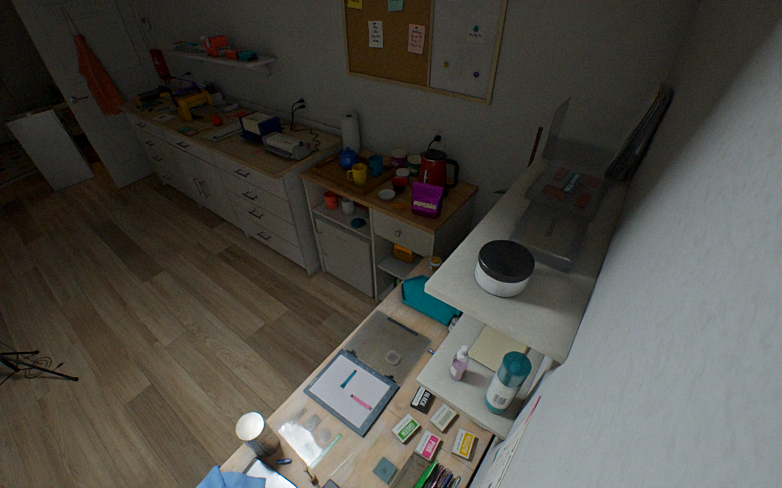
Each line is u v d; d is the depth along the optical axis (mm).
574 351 384
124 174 3469
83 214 3165
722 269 122
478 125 1612
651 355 153
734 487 65
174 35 2748
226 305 2316
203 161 2448
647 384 141
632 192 586
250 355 2028
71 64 2721
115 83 3064
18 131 3040
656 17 997
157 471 1544
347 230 2052
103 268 2594
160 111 2693
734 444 72
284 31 1993
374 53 1708
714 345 103
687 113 361
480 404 686
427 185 1510
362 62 1784
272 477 900
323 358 2014
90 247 2790
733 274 112
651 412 124
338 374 1122
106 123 3146
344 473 910
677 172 283
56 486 1464
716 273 125
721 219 144
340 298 2358
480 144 1664
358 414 1023
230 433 1689
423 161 1625
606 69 1169
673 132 409
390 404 1055
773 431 62
